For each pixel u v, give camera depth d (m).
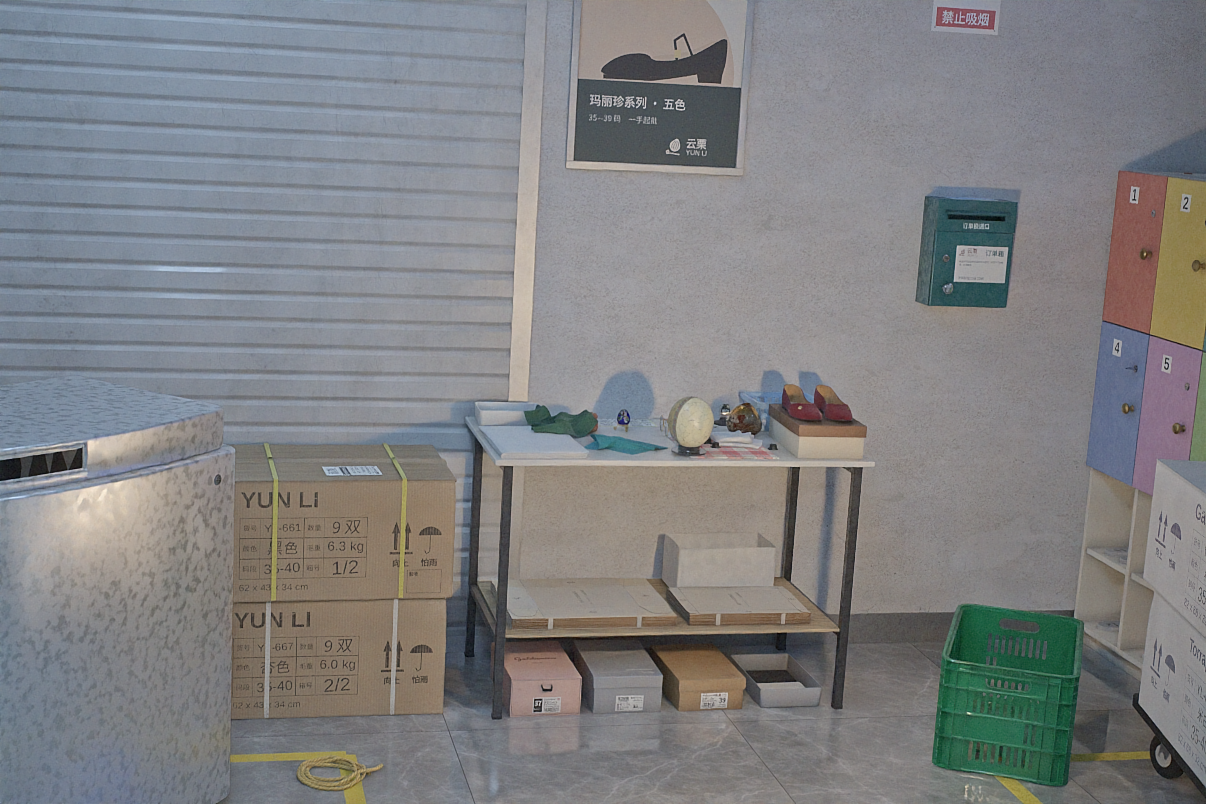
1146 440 5.270
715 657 5.101
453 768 4.428
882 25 5.219
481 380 5.156
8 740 3.505
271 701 4.676
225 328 4.956
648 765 4.518
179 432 3.794
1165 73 5.456
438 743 4.584
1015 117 5.373
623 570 5.380
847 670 5.340
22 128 4.729
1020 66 5.343
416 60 4.930
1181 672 4.238
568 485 5.285
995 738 4.563
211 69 4.809
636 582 5.187
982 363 5.513
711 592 5.129
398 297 5.054
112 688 3.688
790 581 5.443
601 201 5.134
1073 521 5.698
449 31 4.937
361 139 4.940
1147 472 5.262
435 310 5.081
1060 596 5.743
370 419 5.102
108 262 4.853
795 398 5.093
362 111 4.926
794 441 4.879
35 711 3.541
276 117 4.872
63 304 4.844
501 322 5.133
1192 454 5.025
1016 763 4.636
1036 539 5.680
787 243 5.288
